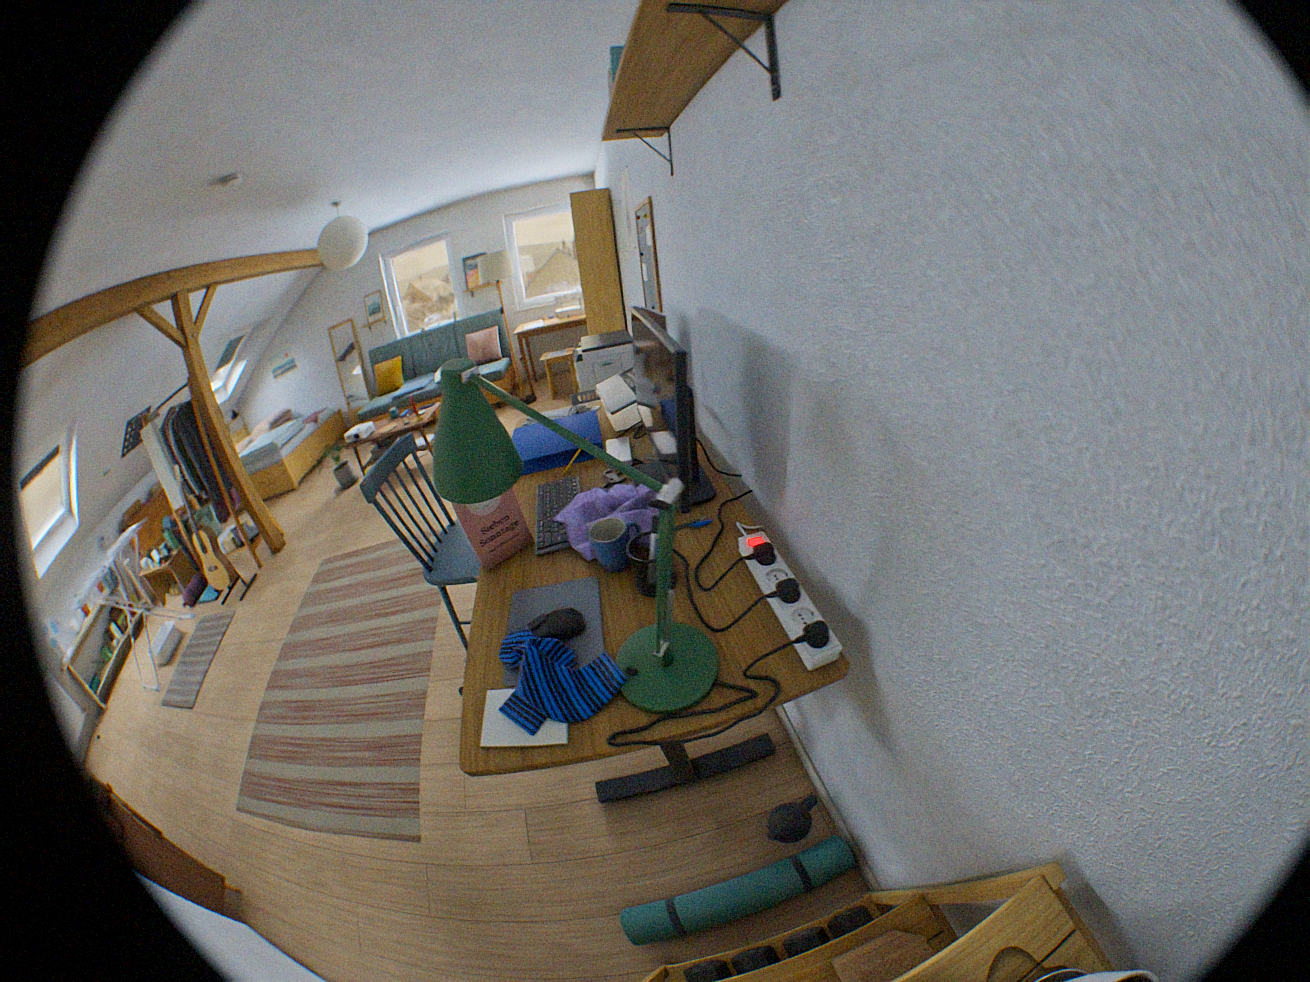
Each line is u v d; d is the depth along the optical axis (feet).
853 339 1.537
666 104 2.339
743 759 3.309
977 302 0.911
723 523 2.935
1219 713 0.257
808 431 2.118
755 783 3.173
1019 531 0.940
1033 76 0.413
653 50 1.426
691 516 3.055
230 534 5.283
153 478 4.182
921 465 1.327
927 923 1.015
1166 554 0.484
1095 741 0.619
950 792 1.274
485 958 1.296
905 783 1.651
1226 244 0.206
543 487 3.439
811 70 1.099
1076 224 0.536
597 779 3.226
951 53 0.565
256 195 2.692
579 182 12.064
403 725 3.410
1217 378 0.320
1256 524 0.252
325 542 6.594
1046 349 0.741
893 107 0.866
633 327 3.333
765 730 3.680
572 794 3.056
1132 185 0.356
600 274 8.968
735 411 3.216
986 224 0.780
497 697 1.728
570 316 13.124
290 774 2.184
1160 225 0.338
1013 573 0.975
